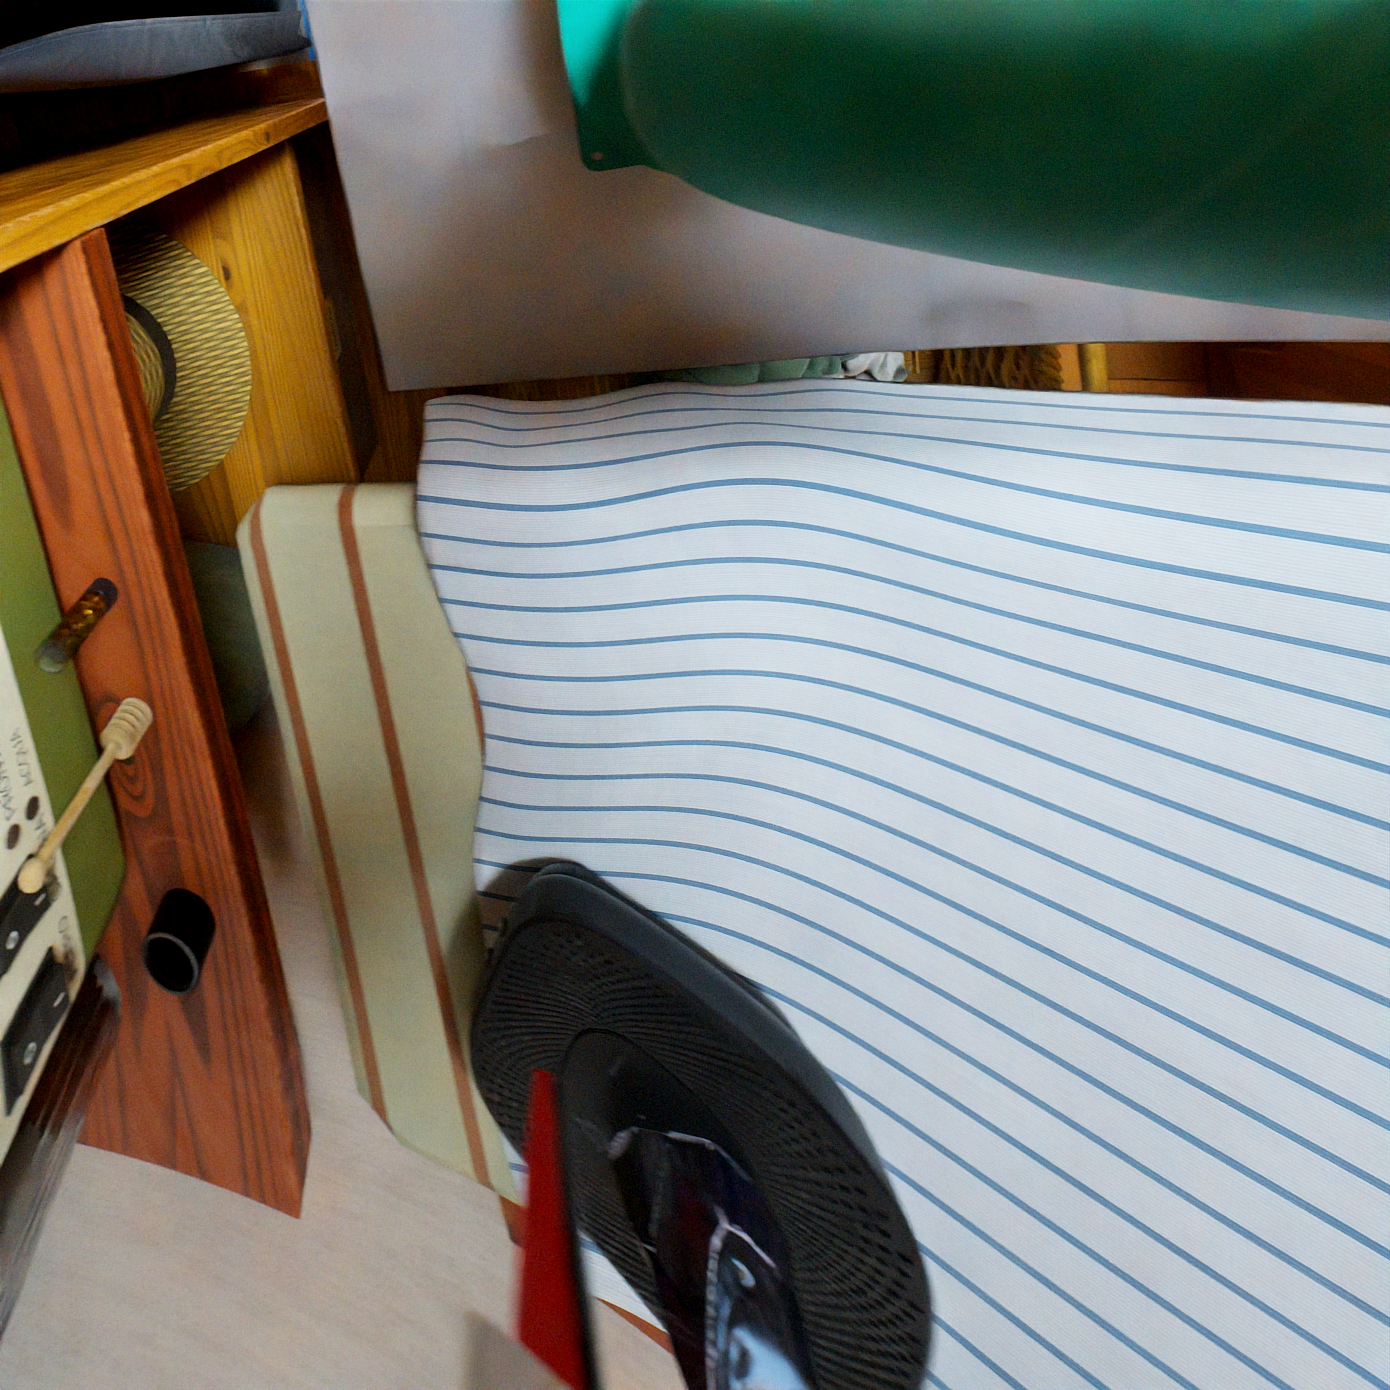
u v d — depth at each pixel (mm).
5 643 468
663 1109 414
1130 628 351
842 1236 400
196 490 974
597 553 404
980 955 402
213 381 924
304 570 462
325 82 519
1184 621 345
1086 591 348
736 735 409
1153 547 339
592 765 437
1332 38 178
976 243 208
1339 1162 386
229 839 542
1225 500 338
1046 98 185
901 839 399
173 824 552
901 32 189
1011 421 375
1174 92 181
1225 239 192
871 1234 397
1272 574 335
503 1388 140
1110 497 343
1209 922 375
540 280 510
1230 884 369
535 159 493
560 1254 175
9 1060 450
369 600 454
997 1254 432
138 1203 612
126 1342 580
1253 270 196
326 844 504
